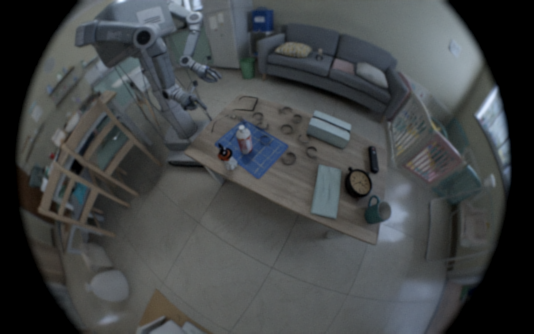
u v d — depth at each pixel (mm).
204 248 823
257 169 595
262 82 1765
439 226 663
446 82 614
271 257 793
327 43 1307
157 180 1087
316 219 485
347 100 1557
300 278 712
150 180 1090
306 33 1320
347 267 710
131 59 1441
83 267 489
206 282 704
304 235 852
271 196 538
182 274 719
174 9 376
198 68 596
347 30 1142
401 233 752
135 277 643
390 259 670
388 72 1119
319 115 655
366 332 380
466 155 552
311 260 766
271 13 1289
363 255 733
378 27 846
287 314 586
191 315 558
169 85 474
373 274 644
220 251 816
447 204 743
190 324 509
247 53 1929
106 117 1094
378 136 1251
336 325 487
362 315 486
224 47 1696
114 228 834
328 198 514
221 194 1015
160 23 347
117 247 747
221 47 1711
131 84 965
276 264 769
